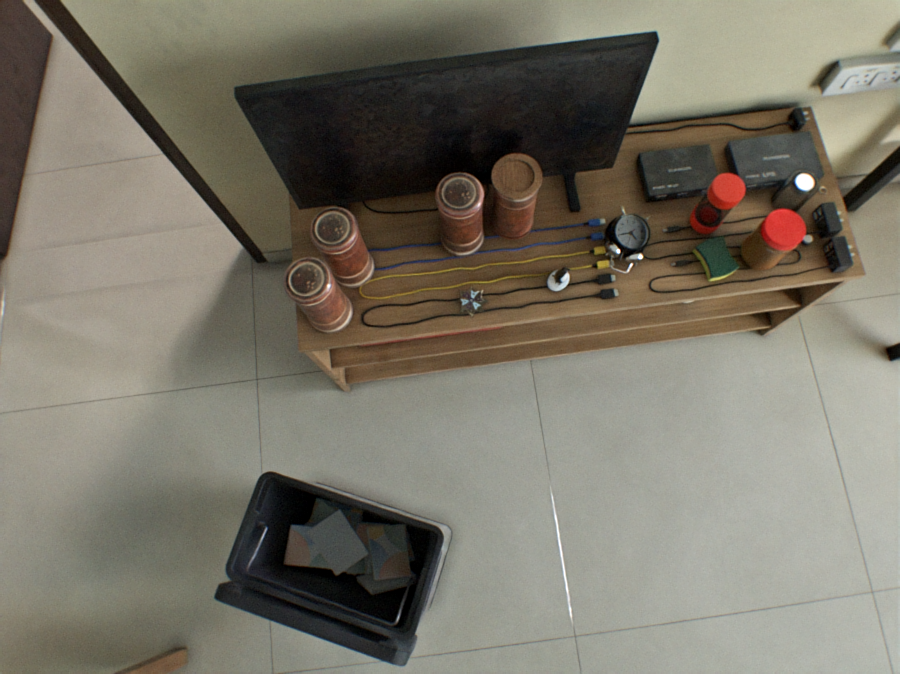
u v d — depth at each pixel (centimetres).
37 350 209.9
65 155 229.3
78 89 236.8
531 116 128.3
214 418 201.5
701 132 160.0
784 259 150.3
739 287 148.9
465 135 131.8
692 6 125.5
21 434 202.5
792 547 184.6
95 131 231.5
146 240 218.9
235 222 186.3
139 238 219.2
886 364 197.6
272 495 154.7
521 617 182.7
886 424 192.8
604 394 198.7
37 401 205.2
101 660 183.7
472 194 133.5
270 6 112.8
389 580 174.8
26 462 200.0
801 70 149.6
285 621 139.4
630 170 157.9
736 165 152.7
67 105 235.1
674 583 183.4
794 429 193.6
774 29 134.7
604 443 194.8
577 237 153.7
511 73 115.0
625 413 196.9
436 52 129.6
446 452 195.9
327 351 173.5
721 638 179.0
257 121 118.8
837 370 197.8
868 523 185.4
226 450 198.7
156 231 219.6
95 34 113.2
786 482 189.5
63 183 226.3
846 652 176.5
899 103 168.1
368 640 137.7
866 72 148.3
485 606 183.8
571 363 201.7
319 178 140.4
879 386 195.9
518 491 192.0
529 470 193.5
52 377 207.2
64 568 191.0
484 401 199.6
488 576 186.0
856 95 162.2
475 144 135.4
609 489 191.1
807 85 155.7
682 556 185.3
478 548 188.2
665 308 176.4
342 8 115.4
